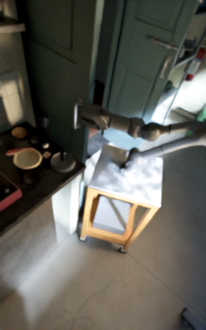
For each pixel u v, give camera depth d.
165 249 1.658
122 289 1.418
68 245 1.560
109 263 1.519
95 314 1.301
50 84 0.996
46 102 1.110
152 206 0.974
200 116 2.501
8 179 0.814
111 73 1.901
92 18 0.654
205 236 1.794
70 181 0.951
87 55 0.750
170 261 1.600
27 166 0.781
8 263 0.988
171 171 2.267
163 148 0.874
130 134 0.844
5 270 1.007
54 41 0.825
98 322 1.276
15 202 0.812
